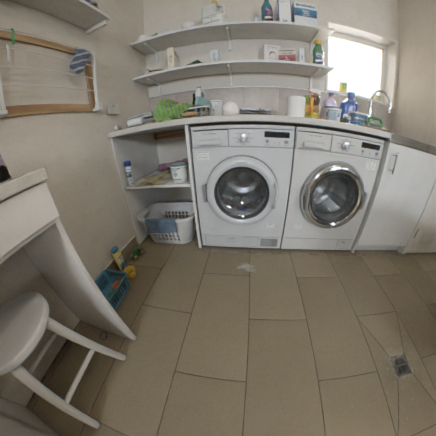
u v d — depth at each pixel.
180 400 0.480
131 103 1.075
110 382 0.502
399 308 0.692
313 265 1.091
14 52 0.234
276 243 1.224
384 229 0.996
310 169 0.920
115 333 0.696
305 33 0.782
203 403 0.474
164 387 0.519
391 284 0.848
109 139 0.936
